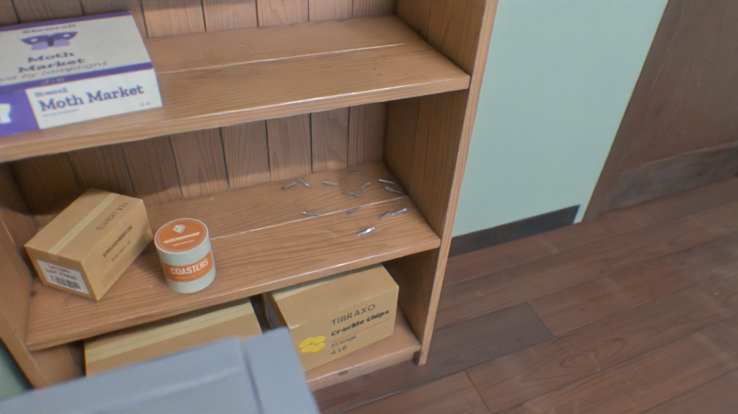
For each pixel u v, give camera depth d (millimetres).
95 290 987
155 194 1223
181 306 1010
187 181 1235
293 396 444
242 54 963
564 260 1870
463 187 1660
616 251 1920
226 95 838
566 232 1990
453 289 1739
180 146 1173
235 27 1059
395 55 991
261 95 843
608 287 1777
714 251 1944
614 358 1552
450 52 985
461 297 1713
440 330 1606
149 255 1106
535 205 1867
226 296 1040
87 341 1247
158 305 1004
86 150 1094
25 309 965
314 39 1033
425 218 1246
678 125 1929
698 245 1966
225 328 1298
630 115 1749
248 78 888
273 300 1300
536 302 1711
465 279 1777
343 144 1345
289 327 1223
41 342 932
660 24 1541
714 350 1588
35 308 982
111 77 742
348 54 984
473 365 1514
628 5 1457
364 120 1323
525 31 1376
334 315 1274
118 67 762
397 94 899
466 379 1477
